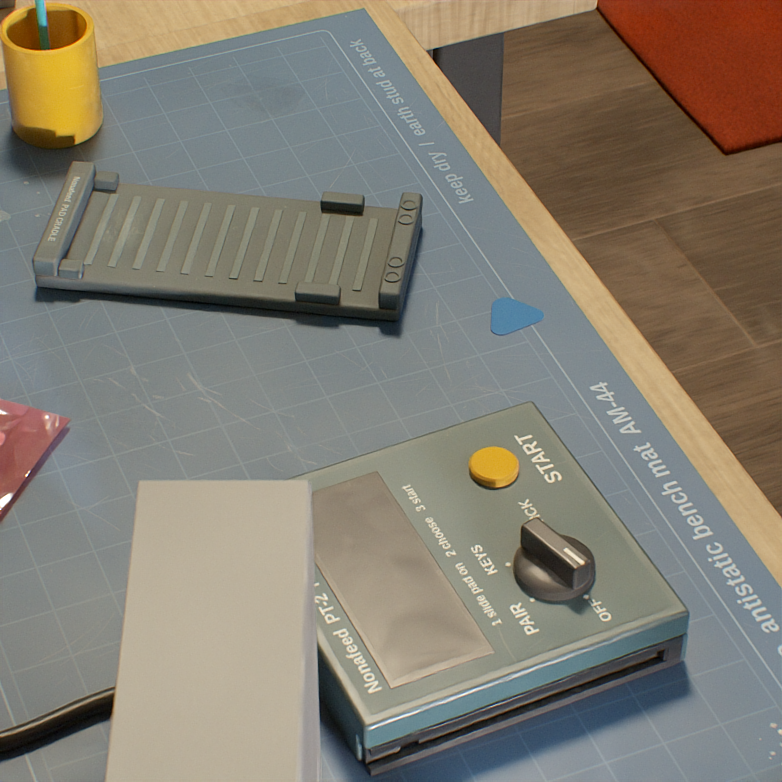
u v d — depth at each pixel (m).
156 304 0.843
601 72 2.308
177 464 0.782
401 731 0.677
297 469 0.781
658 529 0.760
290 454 0.786
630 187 2.172
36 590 0.740
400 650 0.690
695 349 2.004
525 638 0.694
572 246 0.869
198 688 0.547
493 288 0.850
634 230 2.124
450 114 0.930
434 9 1.048
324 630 0.696
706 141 2.224
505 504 0.735
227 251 0.855
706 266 2.086
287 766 0.530
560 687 0.704
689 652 0.721
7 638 0.725
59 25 0.913
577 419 0.799
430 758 0.691
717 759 0.691
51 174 0.900
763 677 0.714
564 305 0.843
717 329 2.023
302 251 0.855
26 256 0.864
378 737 0.674
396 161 0.907
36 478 0.778
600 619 0.700
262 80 0.947
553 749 0.693
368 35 0.971
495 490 0.740
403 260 0.838
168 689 0.547
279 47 0.964
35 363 0.820
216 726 0.538
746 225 2.130
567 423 0.797
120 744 0.535
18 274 0.856
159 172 0.901
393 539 0.723
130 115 0.929
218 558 0.578
